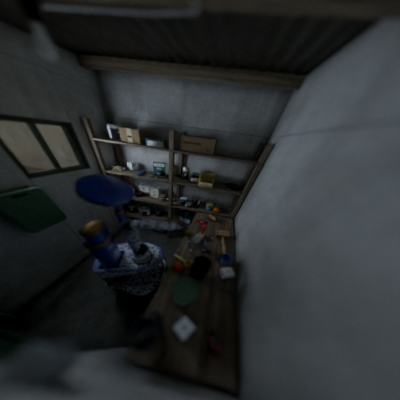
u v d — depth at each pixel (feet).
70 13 1.703
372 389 0.609
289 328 1.138
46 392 0.643
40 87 2.643
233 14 1.425
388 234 0.724
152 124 4.078
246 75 2.728
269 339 1.319
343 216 0.996
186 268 2.774
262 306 1.598
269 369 1.203
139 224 2.475
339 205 1.055
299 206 1.527
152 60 2.889
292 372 0.991
